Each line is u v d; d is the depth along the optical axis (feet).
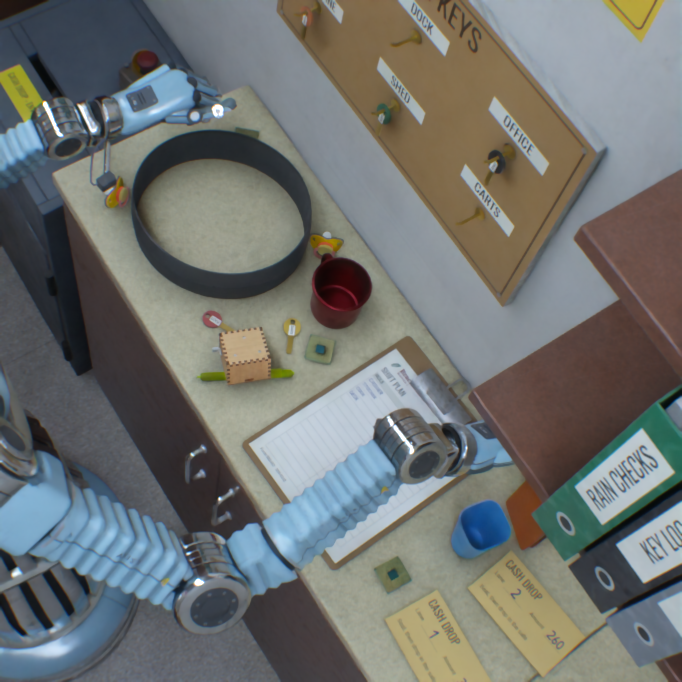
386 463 4.009
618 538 2.873
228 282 5.177
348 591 4.835
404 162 4.696
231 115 5.807
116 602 6.794
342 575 4.862
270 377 5.128
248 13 5.511
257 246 5.496
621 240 2.489
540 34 3.549
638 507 2.703
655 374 3.555
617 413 3.476
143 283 5.326
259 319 5.330
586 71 3.438
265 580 4.027
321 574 4.851
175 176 5.603
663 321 2.414
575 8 3.329
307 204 5.440
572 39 3.418
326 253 5.298
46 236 6.225
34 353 8.222
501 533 4.798
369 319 5.411
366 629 4.774
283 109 5.725
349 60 4.673
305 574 4.842
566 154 3.646
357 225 5.623
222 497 5.290
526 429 3.410
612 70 3.325
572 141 3.581
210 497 5.966
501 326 4.791
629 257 2.473
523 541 4.964
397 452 3.993
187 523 7.279
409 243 5.194
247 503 5.140
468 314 5.014
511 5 3.606
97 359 7.258
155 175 5.569
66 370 8.202
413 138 4.522
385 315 5.432
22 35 6.492
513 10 3.610
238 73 6.026
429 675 4.709
